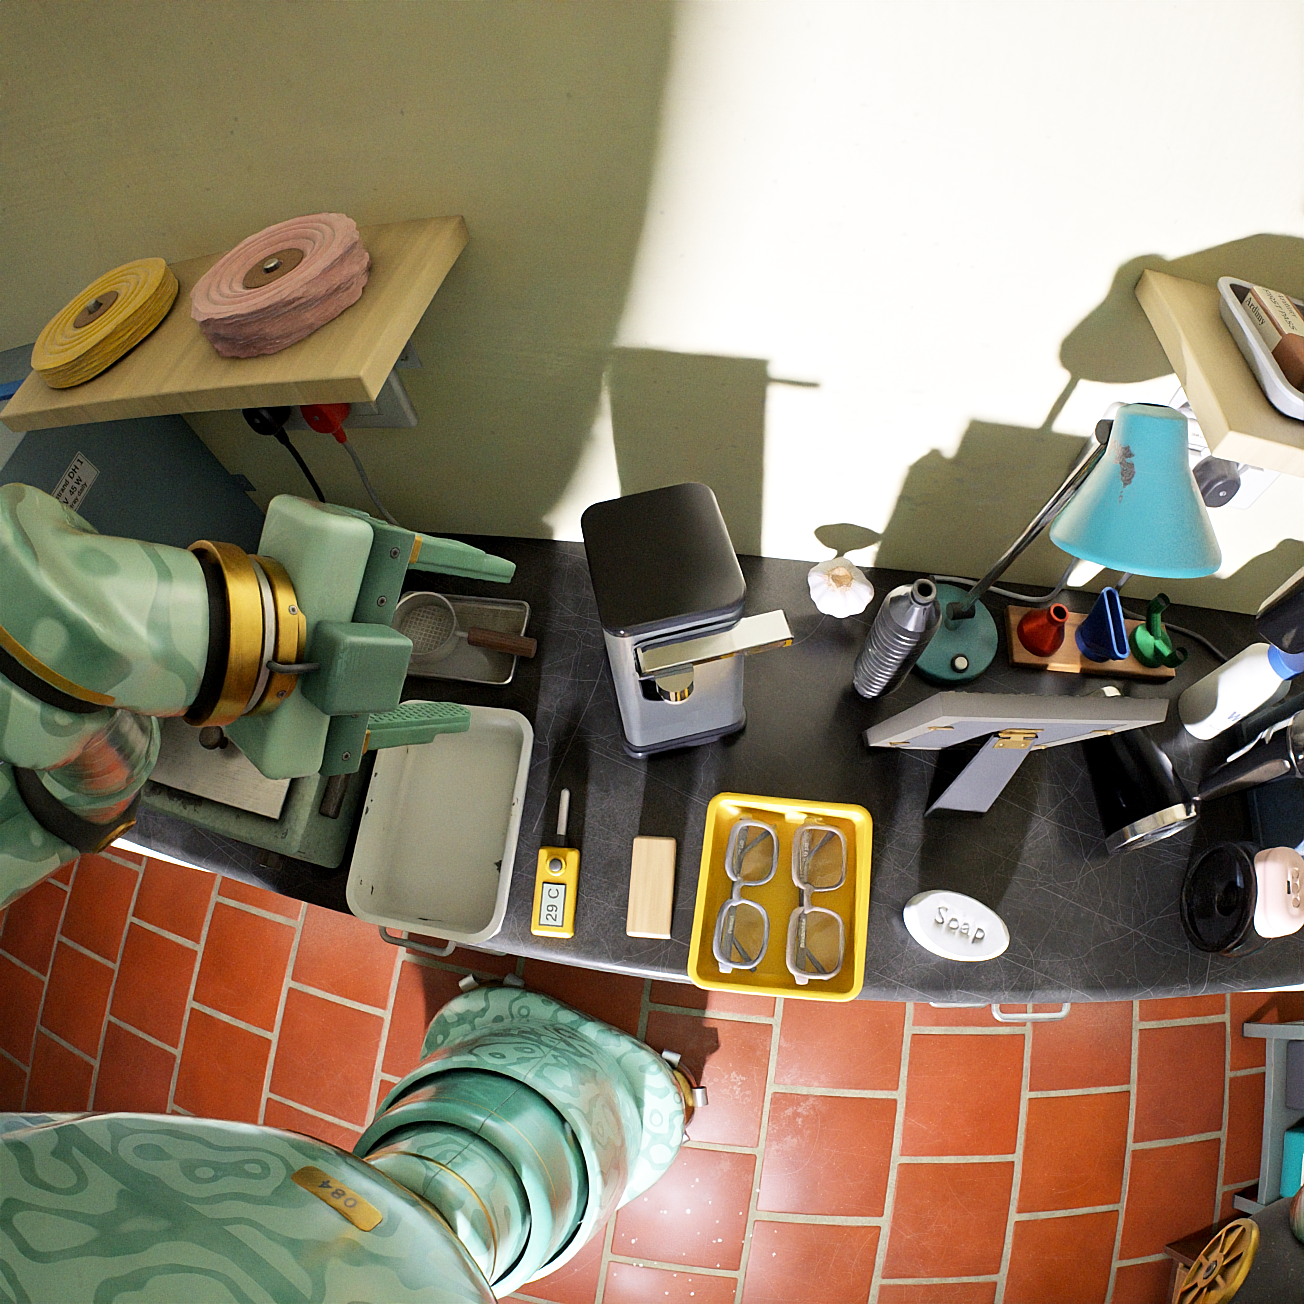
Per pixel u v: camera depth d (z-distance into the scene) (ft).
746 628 1.281
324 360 1.013
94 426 1.545
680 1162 3.403
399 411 1.777
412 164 1.113
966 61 0.802
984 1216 3.033
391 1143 1.711
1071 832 1.746
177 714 0.637
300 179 1.137
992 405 1.485
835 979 1.617
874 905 1.714
